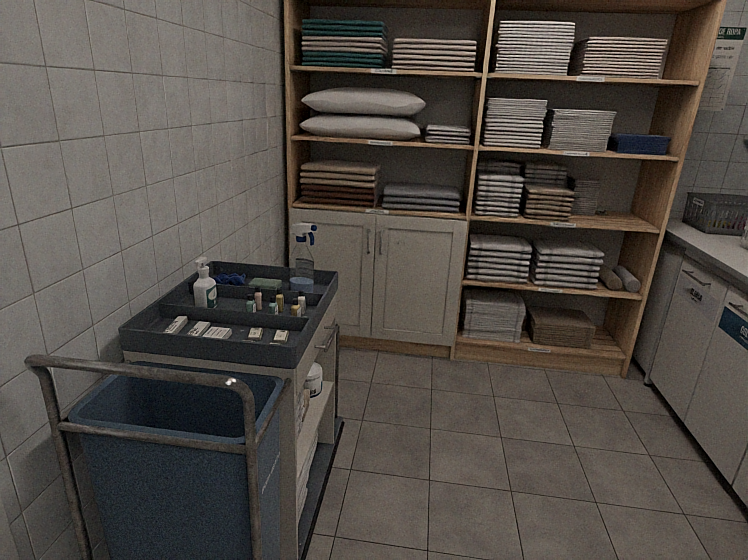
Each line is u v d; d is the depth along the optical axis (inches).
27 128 38.30
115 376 47.23
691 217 105.07
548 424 93.31
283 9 96.16
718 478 81.54
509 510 73.37
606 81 89.94
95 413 44.39
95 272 47.70
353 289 110.93
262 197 93.44
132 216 52.89
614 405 100.12
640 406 100.17
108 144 47.99
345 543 66.81
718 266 82.59
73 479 42.79
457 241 103.33
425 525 70.16
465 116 111.02
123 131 50.12
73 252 44.48
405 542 67.35
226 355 48.20
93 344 48.32
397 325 112.60
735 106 103.93
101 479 43.17
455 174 115.87
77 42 42.76
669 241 102.44
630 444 88.79
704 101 104.23
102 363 35.70
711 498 77.29
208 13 65.91
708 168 108.88
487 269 107.17
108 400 46.13
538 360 112.60
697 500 76.77
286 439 51.07
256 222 91.35
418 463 81.95
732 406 77.64
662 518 73.13
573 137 95.68
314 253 109.14
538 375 109.90
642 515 73.50
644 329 110.66
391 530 69.11
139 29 51.30
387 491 75.88
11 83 36.52
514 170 106.28
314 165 104.89
